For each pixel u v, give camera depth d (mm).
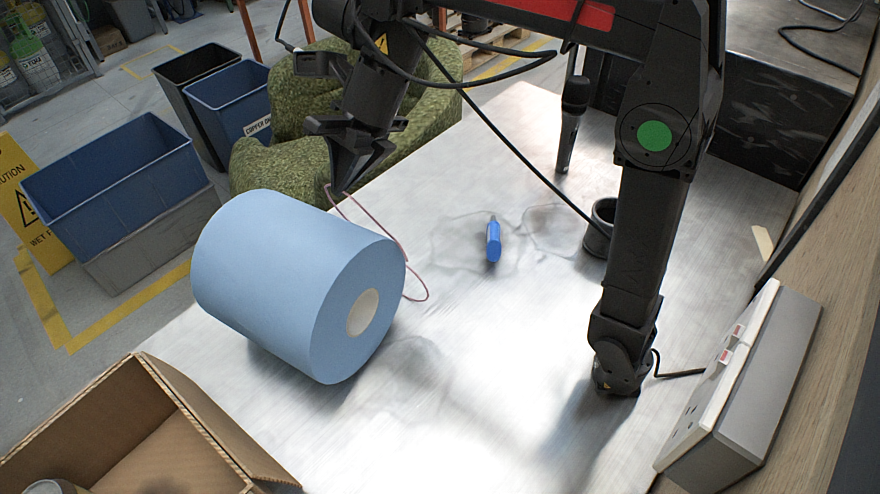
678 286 665
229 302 515
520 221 770
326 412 566
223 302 522
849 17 860
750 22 891
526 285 681
